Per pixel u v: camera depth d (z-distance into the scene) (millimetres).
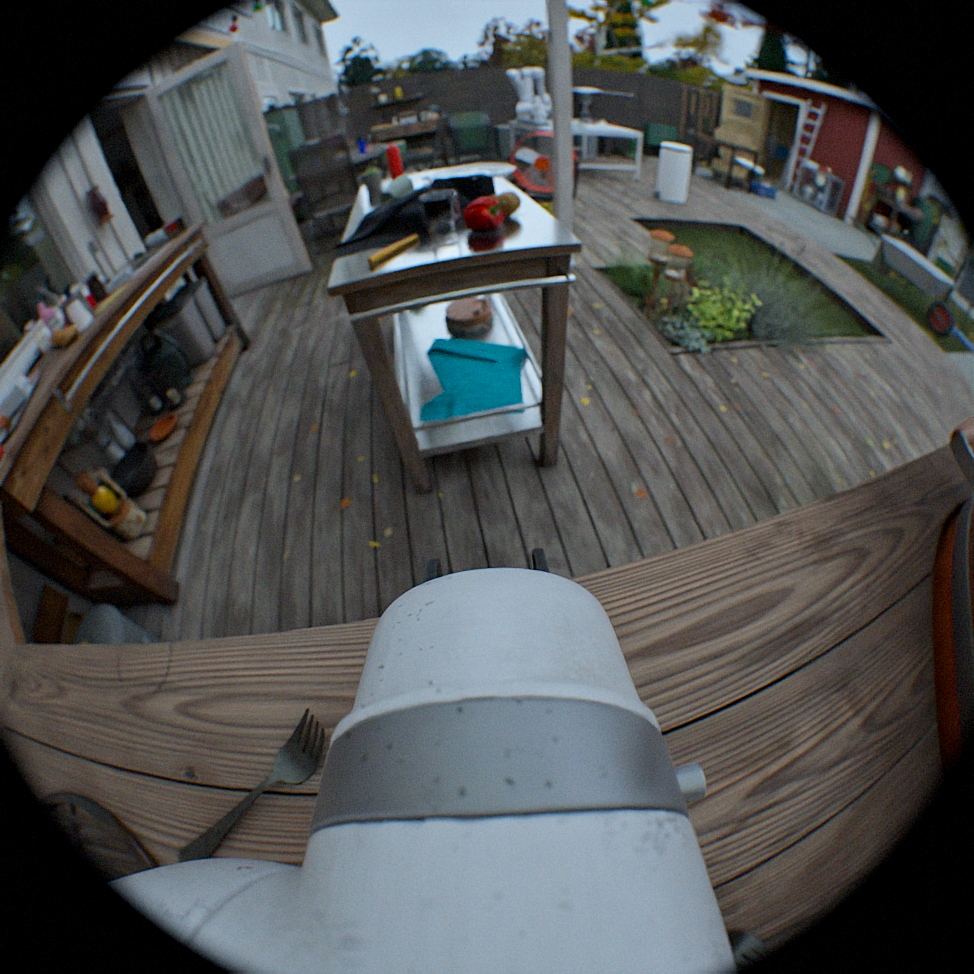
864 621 205
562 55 1233
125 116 1189
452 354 1495
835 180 3665
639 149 3605
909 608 199
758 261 2737
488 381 1368
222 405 1885
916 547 226
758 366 1689
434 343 1552
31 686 208
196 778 186
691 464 1383
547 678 74
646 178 4161
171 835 155
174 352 1532
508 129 4662
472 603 96
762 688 210
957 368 1692
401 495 1420
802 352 1755
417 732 53
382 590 1216
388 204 841
